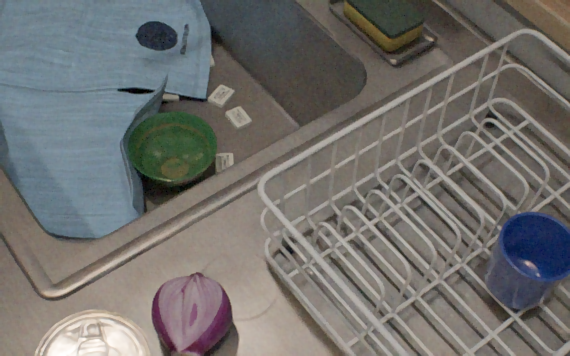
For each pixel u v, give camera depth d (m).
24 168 1.018
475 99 0.817
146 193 1.010
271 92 1.116
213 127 1.082
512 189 0.815
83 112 1.069
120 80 1.095
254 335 0.699
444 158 0.833
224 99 1.104
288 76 1.057
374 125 0.854
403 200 0.763
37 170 1.017
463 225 0.784
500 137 0.829
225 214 0.774
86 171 1.021
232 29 1.124
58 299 0.706
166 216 0.765
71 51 1.129
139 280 0.724
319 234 0.740
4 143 0.936
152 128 1.019
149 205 0.999
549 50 0.828
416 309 0.725
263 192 0.641
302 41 0.988
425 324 0.716
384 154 0.831
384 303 0.700
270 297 0.723
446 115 0.870
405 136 0.848
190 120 1.021
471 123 0.865
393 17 0.906
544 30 0.781
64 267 0.724
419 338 0.708
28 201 0.983
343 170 0.815
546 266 0.714
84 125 1.059
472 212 0.794
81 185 1.007
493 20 0.876
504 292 0.682
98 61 1.126
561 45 0.773
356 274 0.717
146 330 0.695
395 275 0.719
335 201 0.791
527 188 0.701
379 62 0.908
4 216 0.751
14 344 0.678
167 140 1.035
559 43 0.774
